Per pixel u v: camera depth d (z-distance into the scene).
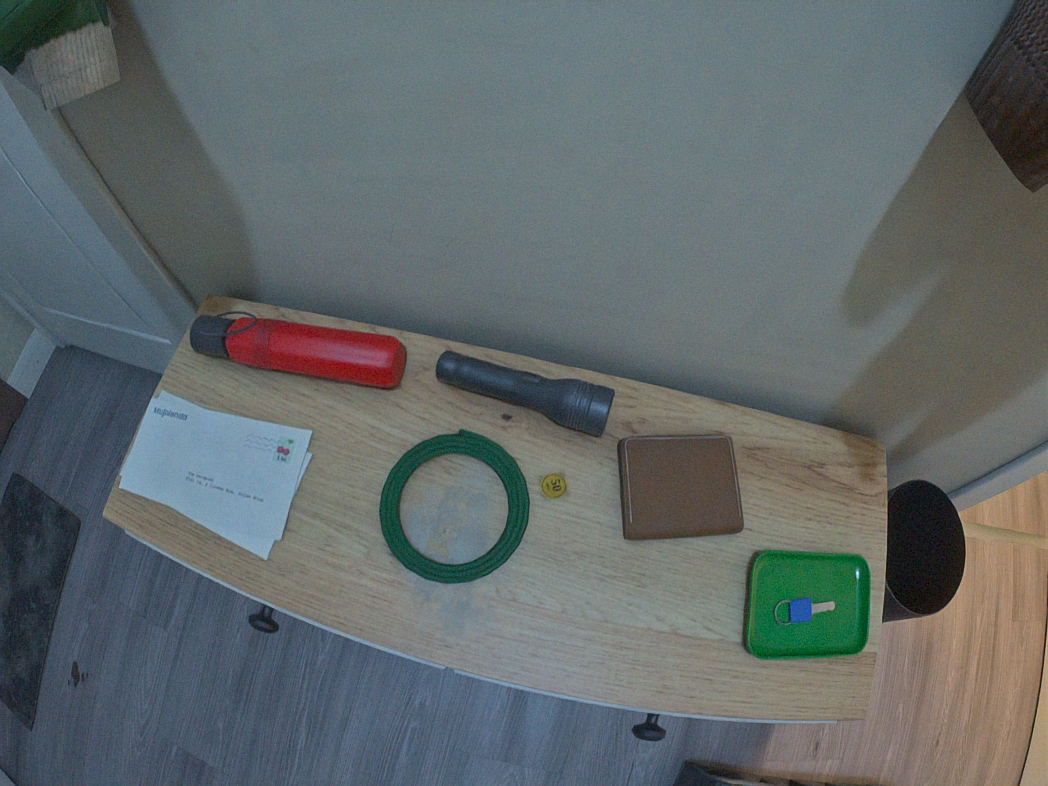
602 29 0.212
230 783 0.660
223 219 0.441
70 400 1.033
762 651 0.359
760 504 0.424
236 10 0.227
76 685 0.710
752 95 0.218
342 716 0.740
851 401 0.437
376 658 0.790
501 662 0.373
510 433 0.462
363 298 0.517
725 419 0.463
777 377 0.443
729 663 0.362
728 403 0.471
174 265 0.548
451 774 0.695
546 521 0.425
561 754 0.709
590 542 0.416
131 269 0.595
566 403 0.431
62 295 0.782
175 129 0.333
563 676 0.366
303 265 0.486
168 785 0.638
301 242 0.451
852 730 0.668
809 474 0.434
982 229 0.214
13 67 0.185
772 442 0.451
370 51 0.253
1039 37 0.075
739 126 0.239
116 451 0.968
